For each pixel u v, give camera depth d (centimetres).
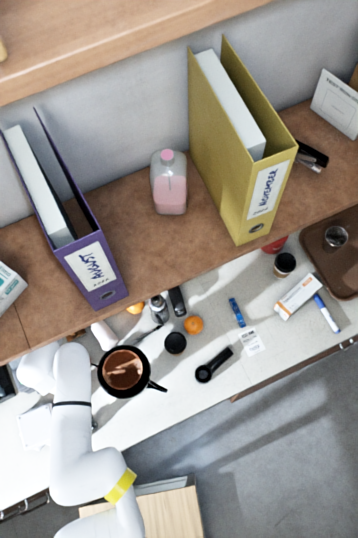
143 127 98.3
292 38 94.5
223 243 103.2
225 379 147.5
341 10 93.6
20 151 76.4
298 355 149.3
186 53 85.5
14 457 141.7
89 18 37.4
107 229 105.2
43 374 109.2
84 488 89.7
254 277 158.4
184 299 156.6
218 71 80.6
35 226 106.0
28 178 74.7
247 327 152.8
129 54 38.8
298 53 99.4
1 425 144.9
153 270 101.6
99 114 89.3
